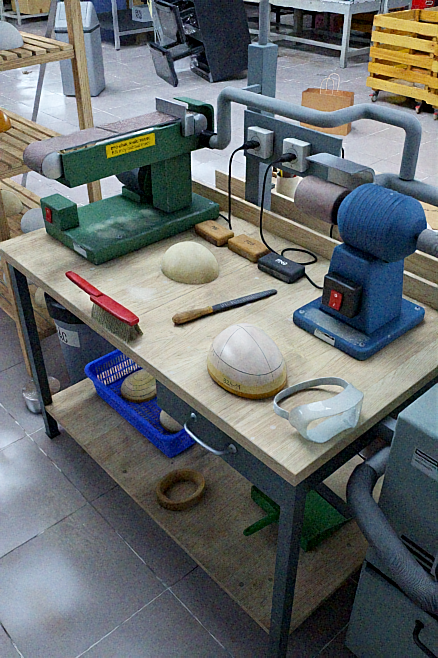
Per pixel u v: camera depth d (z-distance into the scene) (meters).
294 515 1.235
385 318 1.455
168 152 1.781
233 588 1.639
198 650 1.663
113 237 1.789
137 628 1.714
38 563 1.883
